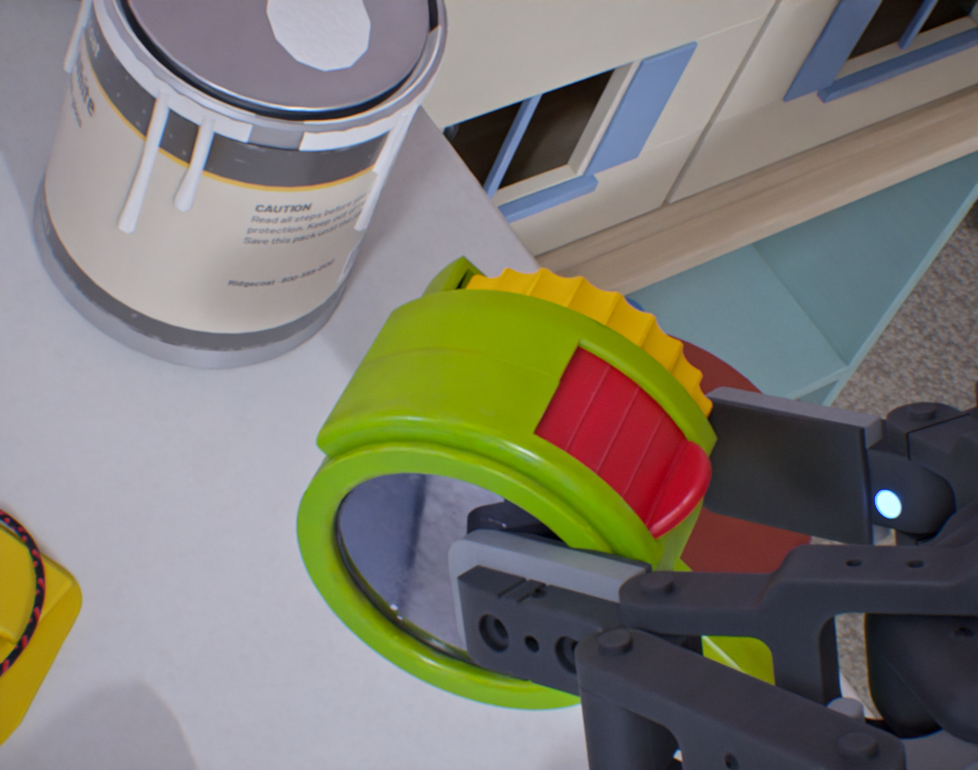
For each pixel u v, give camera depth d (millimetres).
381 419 411
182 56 749
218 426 835
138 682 775
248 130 748
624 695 366
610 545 410
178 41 752
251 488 825
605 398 417
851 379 1934
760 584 388
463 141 1433
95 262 819
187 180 769
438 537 427
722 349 1826
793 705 353
